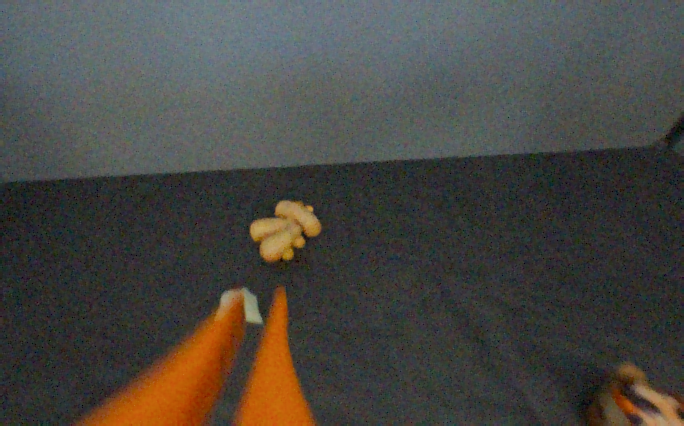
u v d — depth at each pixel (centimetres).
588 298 47.3
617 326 43.9
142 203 63.5
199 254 53.6
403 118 68.1
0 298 47.2
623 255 53.5
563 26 58.6
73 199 64.5
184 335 43.0
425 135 71.6
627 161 75.1
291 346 41.8
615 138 77.6
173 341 42.3
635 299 47.1
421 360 40.5
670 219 60.1
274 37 55.0
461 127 71.1
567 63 63.4
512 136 74.1
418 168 72.8
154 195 65.4
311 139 69.4
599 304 46.5
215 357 9.4
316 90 62.1
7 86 56.1
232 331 10.9
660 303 46.6
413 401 37.0
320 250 54.3
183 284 49.1
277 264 52.0
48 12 49.5
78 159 67.1
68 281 49.5
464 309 45.9
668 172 71.7
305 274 50.5
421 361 40.4
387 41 57.3
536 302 46.8
